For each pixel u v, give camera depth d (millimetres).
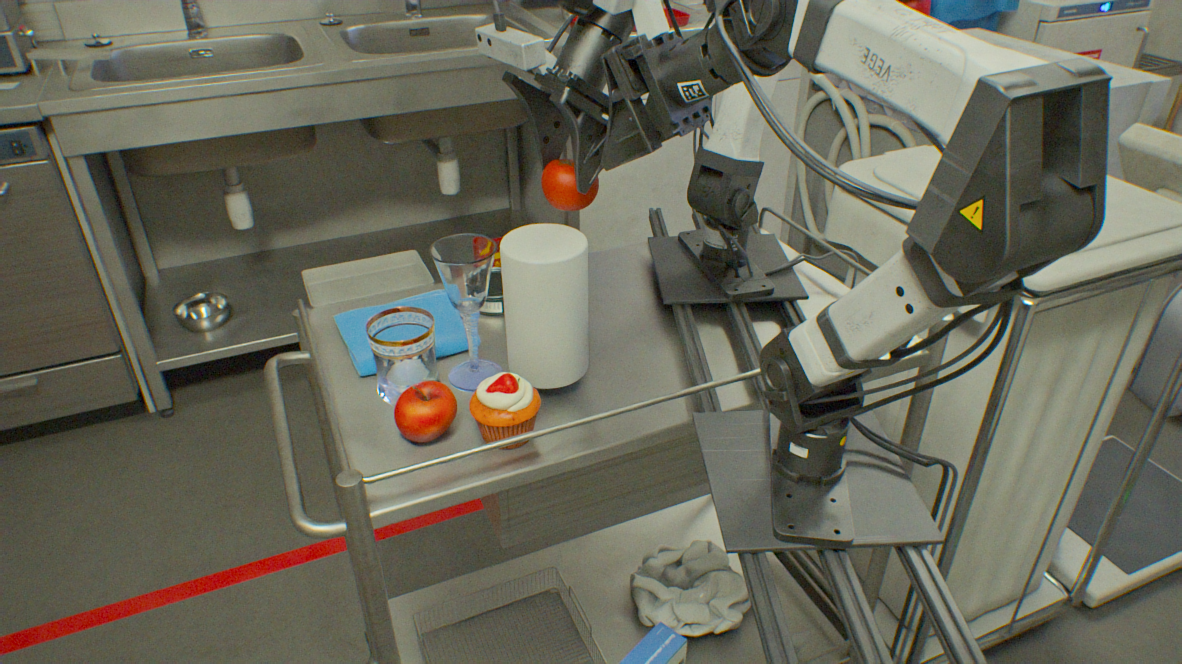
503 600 1462
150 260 2615
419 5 2502
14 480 2086
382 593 849
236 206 2324
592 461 886
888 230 1294
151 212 2605
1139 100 1984
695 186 1097
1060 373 1254
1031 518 1448
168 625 1709
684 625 1405
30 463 2140
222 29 2392
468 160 2949
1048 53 2196
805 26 611
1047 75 487
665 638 1322
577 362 939
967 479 1216
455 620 1421
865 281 637
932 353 1032
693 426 923
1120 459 2040
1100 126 503
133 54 2232
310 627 1703
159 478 2089
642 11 756
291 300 2492
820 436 748
